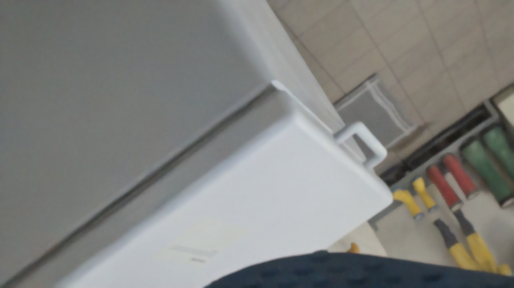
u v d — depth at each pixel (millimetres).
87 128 1007
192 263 1115
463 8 2860
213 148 924
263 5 1434
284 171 1004
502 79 3697
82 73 1033
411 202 3956
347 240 2024
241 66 937
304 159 1005
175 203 931
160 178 945
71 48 1051
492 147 3884
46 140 1029
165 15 1001
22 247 1001
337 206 1232
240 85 931
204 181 922
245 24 987
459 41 3085
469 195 3762
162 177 944
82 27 1053
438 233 4137
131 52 1009
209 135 945
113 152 981
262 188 1015
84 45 1043
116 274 1008
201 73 957
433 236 4144
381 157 1202
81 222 977
